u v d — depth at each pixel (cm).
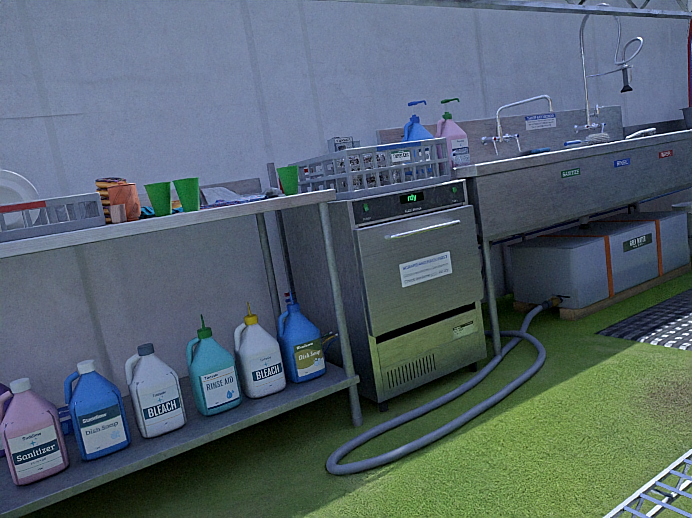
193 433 168.1
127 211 162.1
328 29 267.0
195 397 182.7
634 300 298.0
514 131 326.3
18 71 198.3
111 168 216.2
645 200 410.8
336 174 201.7
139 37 220.2
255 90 248.0
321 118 266.8
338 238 200.7
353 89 276.1
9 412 150.6
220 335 244.1
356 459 175.1
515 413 189.2
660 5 426.1
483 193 224.6
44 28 201.9
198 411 185.5
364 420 202.5
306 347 196.1
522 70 344.1
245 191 236.6
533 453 162.2
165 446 162.0
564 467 152.6
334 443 188.3
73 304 211.2
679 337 232.7
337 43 269.9
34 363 205.1
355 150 194.9
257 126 249.1
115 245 218.4
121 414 163.9
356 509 148.4
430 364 214.2
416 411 197.0
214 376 178.0
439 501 146.2
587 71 380.6
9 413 150.4
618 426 169.7
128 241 220.9
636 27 410.1
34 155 202.2
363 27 278.2
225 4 238.6
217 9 236.8
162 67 225.8
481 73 324.6
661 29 428.6
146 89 222.4
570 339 252.4
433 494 149.7
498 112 311.5
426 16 299.6
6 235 141.2
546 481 147.5
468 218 218.0
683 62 449.2
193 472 183.6
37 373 205.8
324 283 218.4
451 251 213.7
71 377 161.0
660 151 296.7
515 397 201.7
